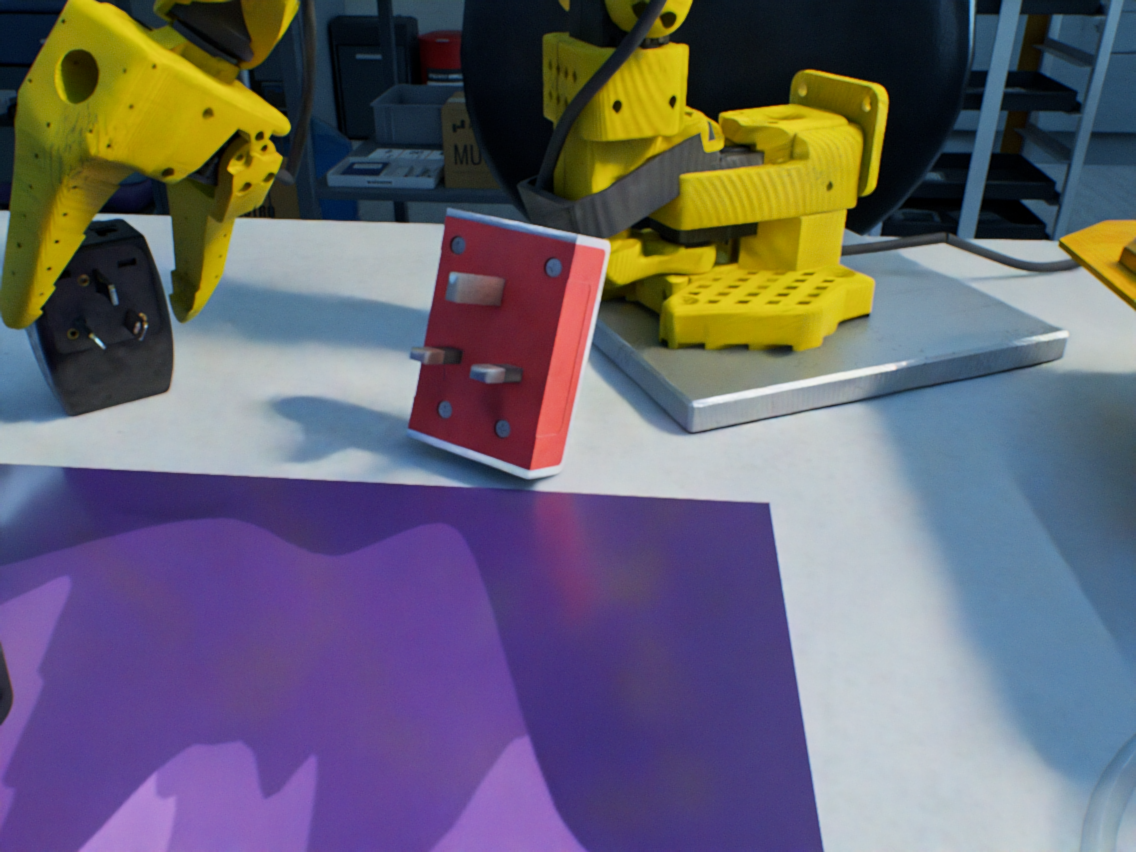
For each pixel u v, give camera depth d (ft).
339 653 0.778
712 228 1.245
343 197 7.225
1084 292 1.491
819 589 0.863
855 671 0.773
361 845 0.622
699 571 0.870
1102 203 11.580
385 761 0.682
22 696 0.738
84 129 0.904
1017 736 0.714
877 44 2.666
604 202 1.146
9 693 0.703
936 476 1.028
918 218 8.617
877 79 2.701
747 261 1.298
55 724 0.713
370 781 0.667
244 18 0.973
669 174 1.178
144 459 1.060
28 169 0.938
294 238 1.725
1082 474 1.031
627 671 0.759
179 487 0.993
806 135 1.221
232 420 1.137
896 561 0.898
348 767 0.677
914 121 2.741
